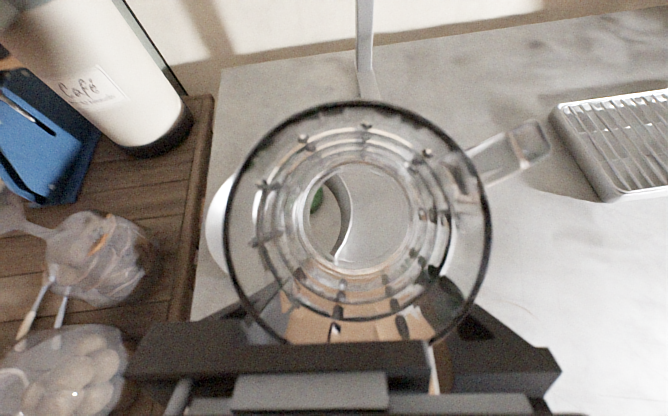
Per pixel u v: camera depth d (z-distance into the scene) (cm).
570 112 38.6
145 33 52.1
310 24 55.7
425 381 7.3
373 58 47.9
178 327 8.7
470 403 6.7
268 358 7.5
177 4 49.4
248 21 53.6
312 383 7.0
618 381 24.7
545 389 9.1
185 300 38.1
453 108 41.2
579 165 34.8
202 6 50.3
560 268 29.5
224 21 53.0
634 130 34.5
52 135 48.5
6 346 35.9
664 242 29.9
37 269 40.7
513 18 58.6
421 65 46.1
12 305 38.4
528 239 31.2
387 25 57.6
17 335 36.4
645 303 27.4
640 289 28.0
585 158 33.8
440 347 10.6
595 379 24.8
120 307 37.2
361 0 36.3
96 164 49.4
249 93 46.1
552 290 28.5
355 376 7.0
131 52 37.9
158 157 49.0
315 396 6.8
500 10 57.0
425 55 47.2
